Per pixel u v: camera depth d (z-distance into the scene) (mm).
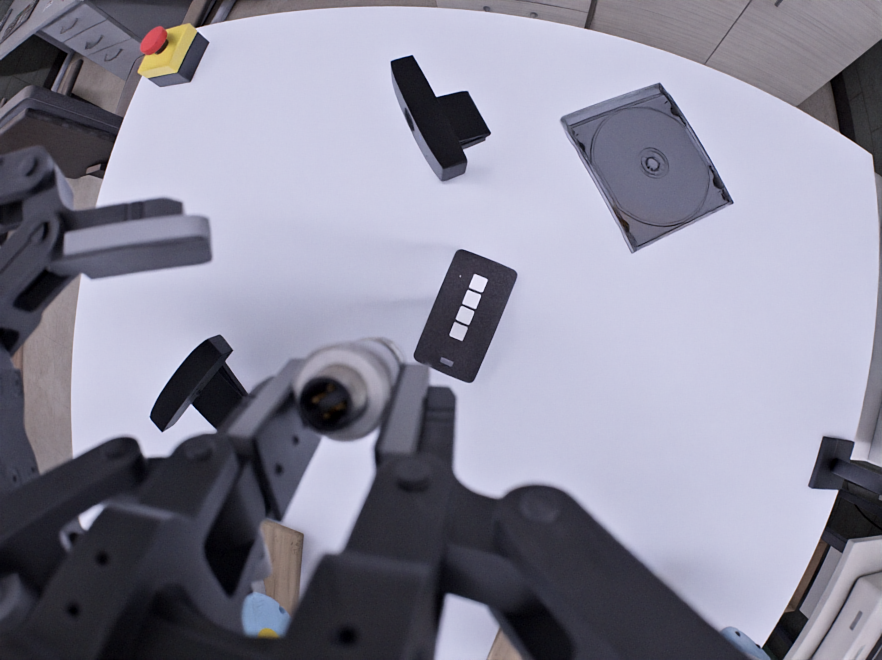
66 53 1491
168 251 81
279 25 393
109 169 421
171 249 80
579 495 359
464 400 370
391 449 68
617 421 356
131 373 412
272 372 389
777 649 854
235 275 394
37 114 384
